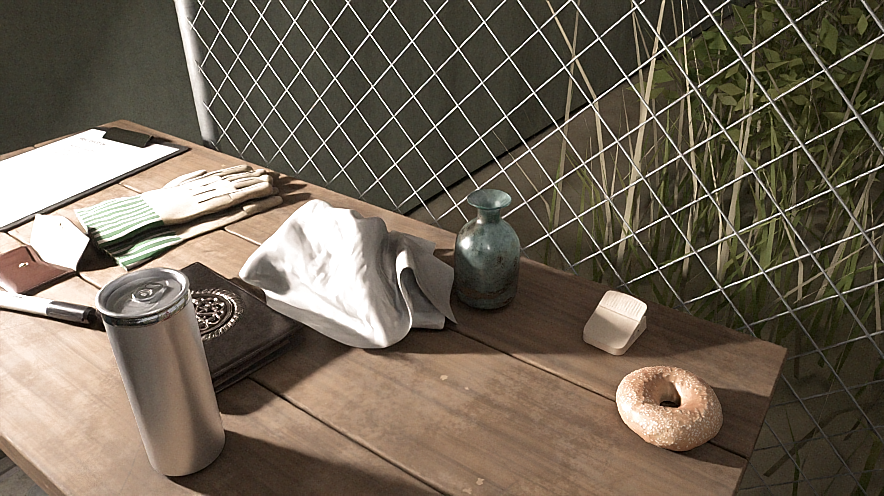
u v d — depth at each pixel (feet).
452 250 2.575
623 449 1.697
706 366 1.977
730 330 2.131
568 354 2.025
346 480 1.610
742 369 1.965
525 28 9.871
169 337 1.412
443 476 1.620
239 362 1.891
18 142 4.468
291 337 2.073
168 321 1.396
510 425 1.769
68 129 4.719
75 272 2.430
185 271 2.309
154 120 5.259
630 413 1.729
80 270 2.447
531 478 1.616
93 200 2.962
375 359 2.006
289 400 1.862
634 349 2.046
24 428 1.758
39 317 2.191
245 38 5.748
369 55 7.155
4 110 4.338
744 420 1.784
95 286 2.381
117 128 3.608
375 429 1.756
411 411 1.814
